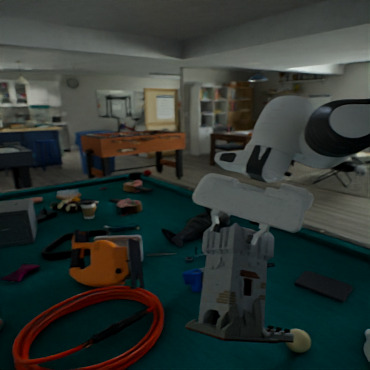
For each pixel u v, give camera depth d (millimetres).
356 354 701
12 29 3011
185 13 2907
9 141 5946
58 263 1122
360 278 1004
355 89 6445
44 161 5951
